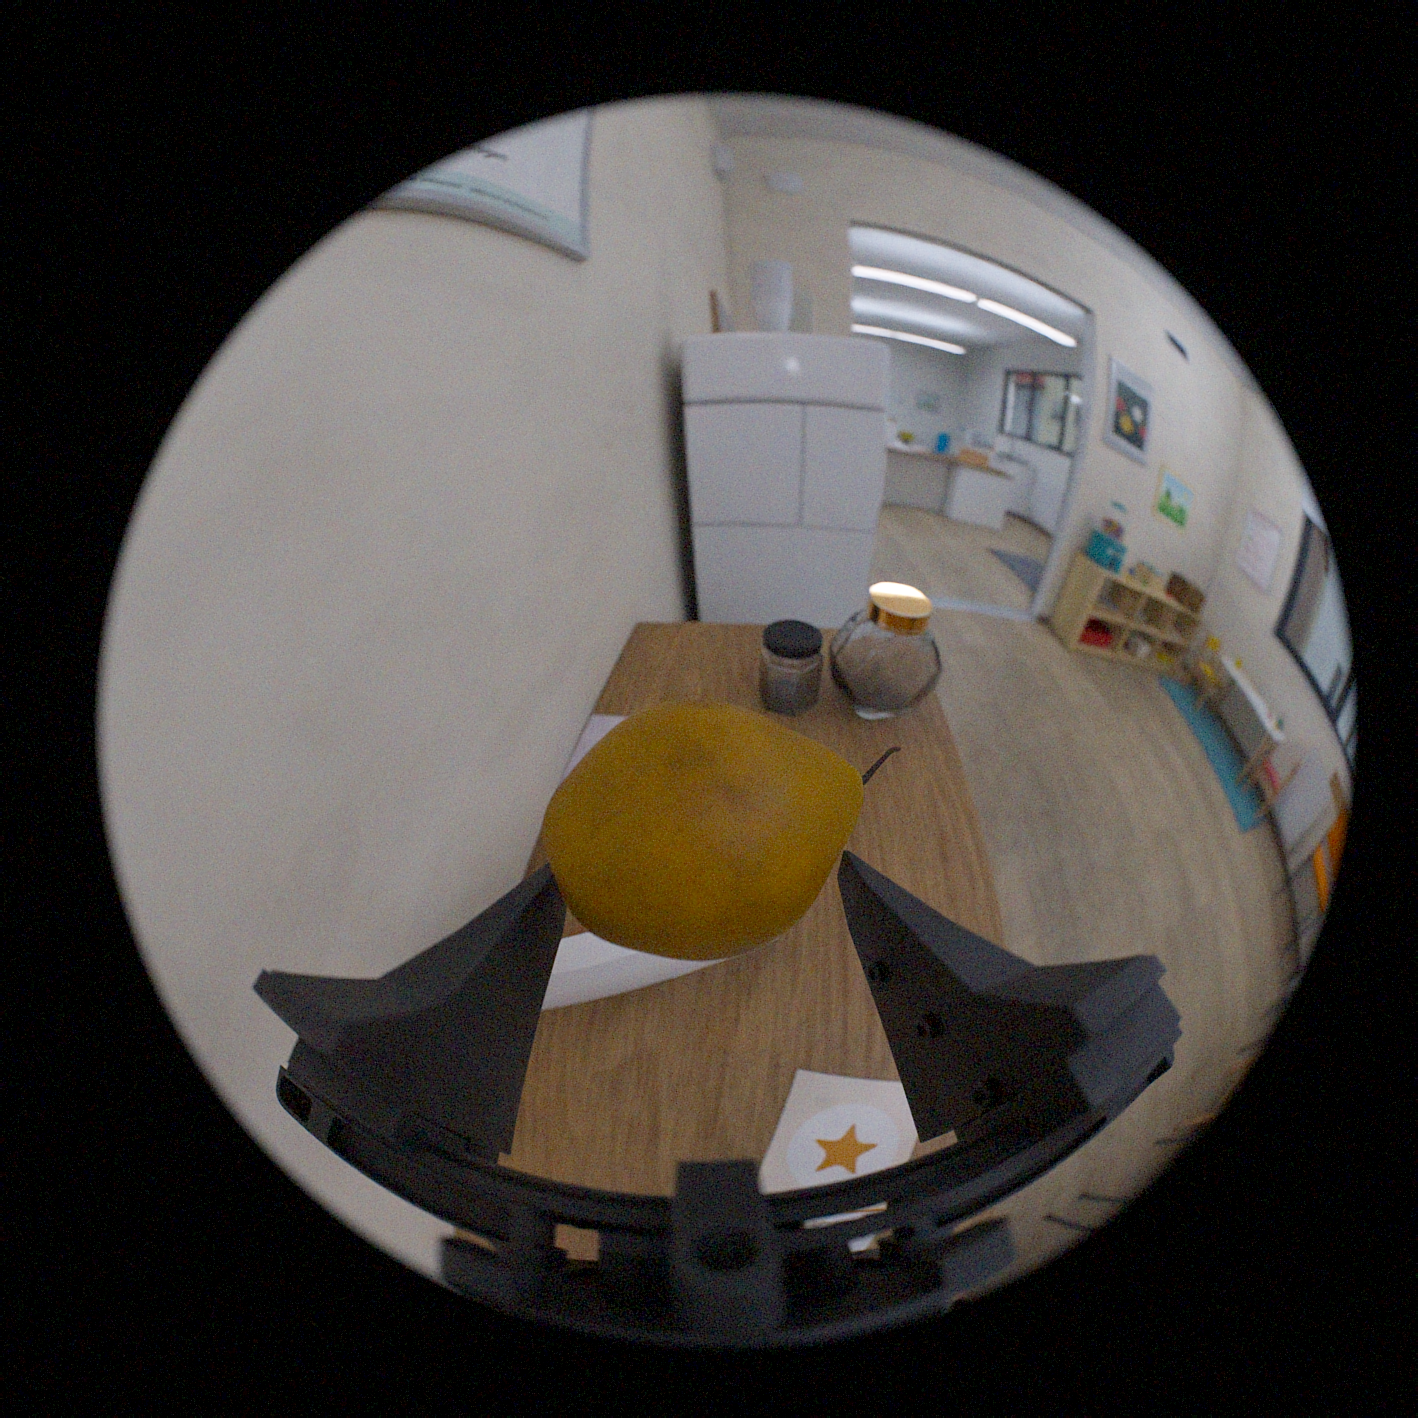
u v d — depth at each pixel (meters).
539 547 0.293
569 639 0.369
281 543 0.074
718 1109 0.168
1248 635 0.909
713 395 0.516
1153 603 1.602
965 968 0.052
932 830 0.309
